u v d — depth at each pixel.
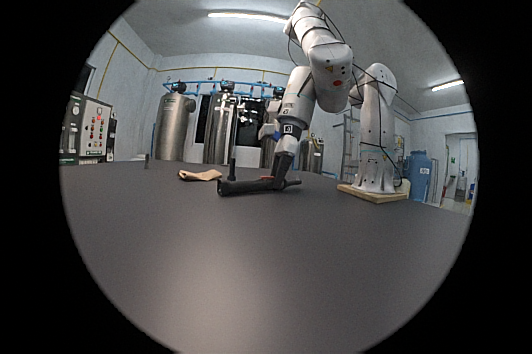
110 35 0.580
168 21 1.033
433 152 2.248
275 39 1.728
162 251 0.085
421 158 2.164
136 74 1.435
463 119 1.204
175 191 0.259
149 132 1.970
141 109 1.775
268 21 1.333
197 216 0.172
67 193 0.076
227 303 0.055
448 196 2.710
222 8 1.046
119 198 0.147
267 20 1.314
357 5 0.753
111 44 0.674
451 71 0.763
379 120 0.320
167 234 0.112
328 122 2.515
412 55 1.065
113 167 0.353
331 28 1.276
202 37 1.576
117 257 0.053
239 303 0.057
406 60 1.238
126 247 0.068
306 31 0.258
